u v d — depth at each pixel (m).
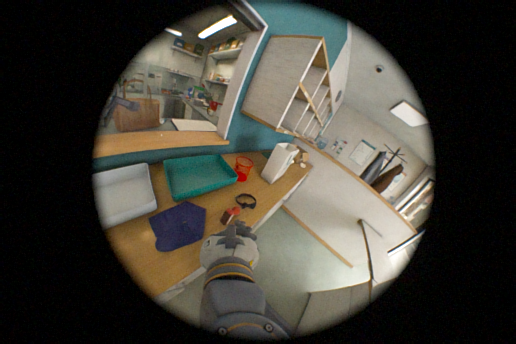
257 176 0.595
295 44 0.275
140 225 0.175
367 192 0.941
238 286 0.065
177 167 0.381
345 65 1.062
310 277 0.900
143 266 0.119
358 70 1.035
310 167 1.201
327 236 1.321
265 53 0.354
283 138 1.149
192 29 1.197
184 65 1.703
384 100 1.190
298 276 0.884
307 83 0.455
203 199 0.338
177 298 0.399
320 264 1.072
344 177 1.084
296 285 0.795
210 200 0.348
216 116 1.355
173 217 0.240
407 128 1.225
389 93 0.964
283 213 1.622
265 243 1.107
